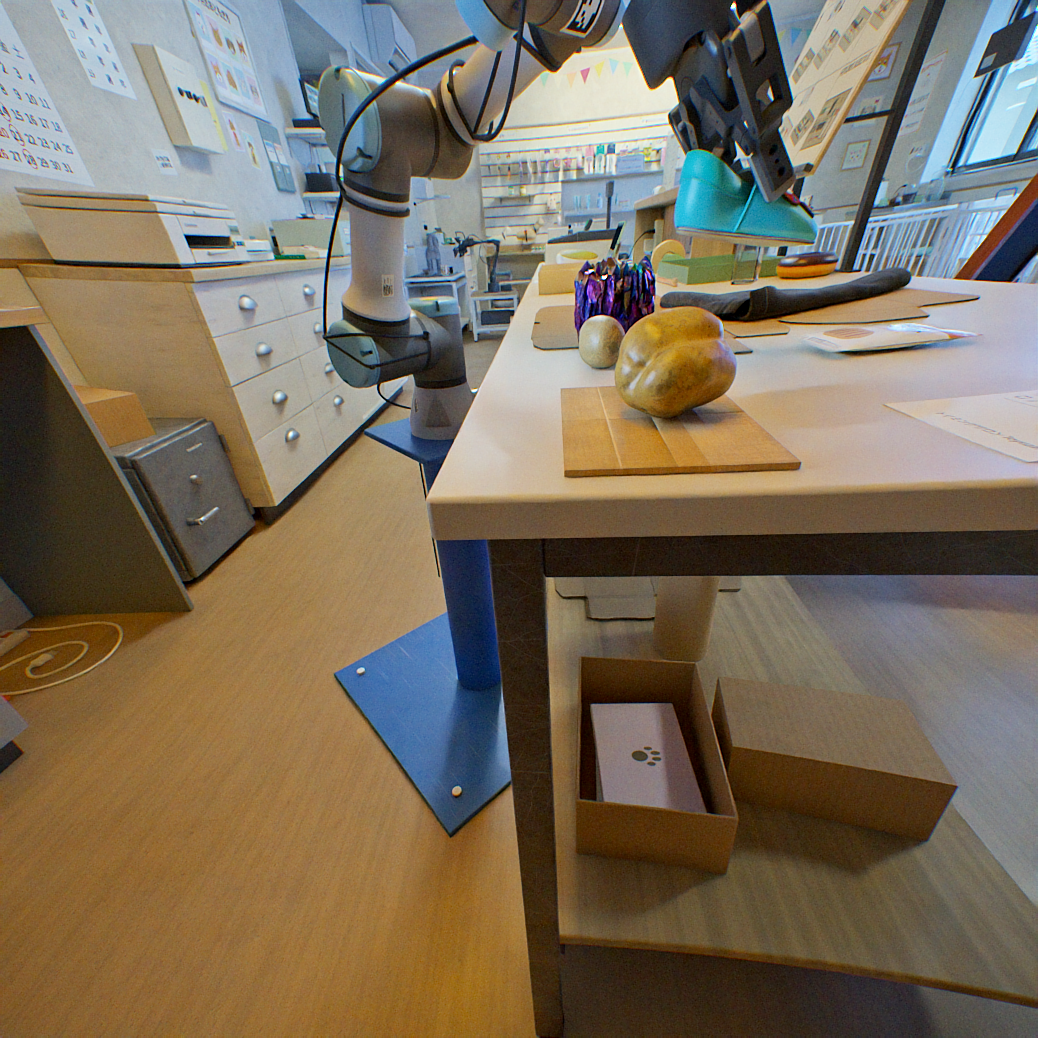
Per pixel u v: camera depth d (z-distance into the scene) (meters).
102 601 1.509
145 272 1.538
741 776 0.744
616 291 0.522
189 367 1.668
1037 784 0.971
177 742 1.121
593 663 0.879
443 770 1.000
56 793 1.051
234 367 1.710
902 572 0.314
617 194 4.969
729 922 0.652
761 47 0.362
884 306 0.660
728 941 0.637
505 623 0.345
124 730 1.162
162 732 1.148
